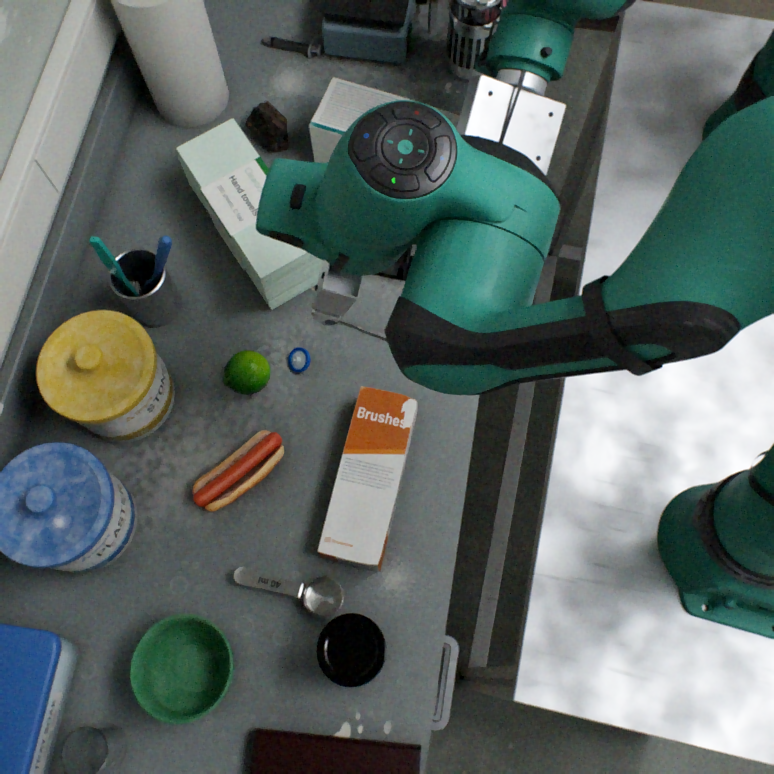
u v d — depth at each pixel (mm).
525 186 573
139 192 1155
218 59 1138
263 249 1009
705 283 426
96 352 910
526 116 928
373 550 925
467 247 565
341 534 931
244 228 1020
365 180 528
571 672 927
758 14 2137
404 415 979
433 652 932
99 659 939
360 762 872
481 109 913
